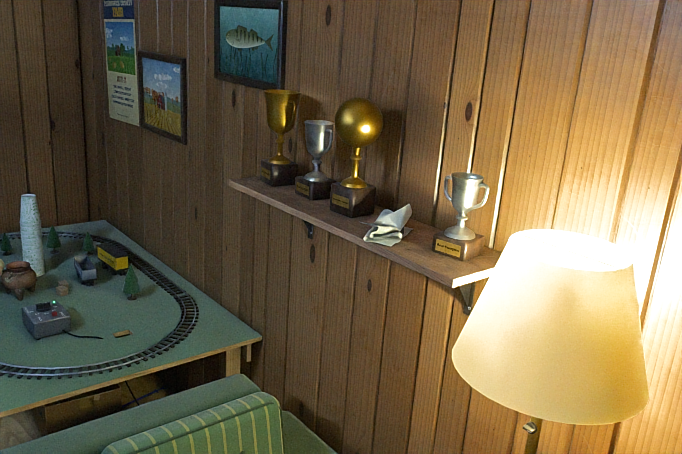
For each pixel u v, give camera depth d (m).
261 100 2.070
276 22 1.925
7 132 3.198
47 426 2.397
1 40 3.067
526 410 1.013
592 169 1.222
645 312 1.189
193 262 2.639
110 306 2.419
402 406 1.753
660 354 1.173
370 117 1.505
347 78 1.730
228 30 2.143
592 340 0.994
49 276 2.644
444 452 1.652
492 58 1.360
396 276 1.694
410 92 1.557
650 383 1.196
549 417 1.001
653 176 1.135
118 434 1.641
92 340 2.166
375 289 1.768
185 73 2.437
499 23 1.334
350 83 1.723
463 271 1.285
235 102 2.195
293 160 1.982
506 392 1.032
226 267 2.422
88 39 3.194
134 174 2.991
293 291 2.089
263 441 1.755
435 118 1.508
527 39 1.289
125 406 2.742
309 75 1.855
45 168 3.363
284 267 2.112
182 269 2.731
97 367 1.998
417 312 1.652
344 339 1.914
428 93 1.513
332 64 1.768
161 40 2.564
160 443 1.573
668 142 1.106
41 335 2.141
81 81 3.359
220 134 2.308
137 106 2.844
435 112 1.505
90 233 3.170
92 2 3.079
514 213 1.375
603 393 1.000
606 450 1.288
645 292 1.177
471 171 1.458
